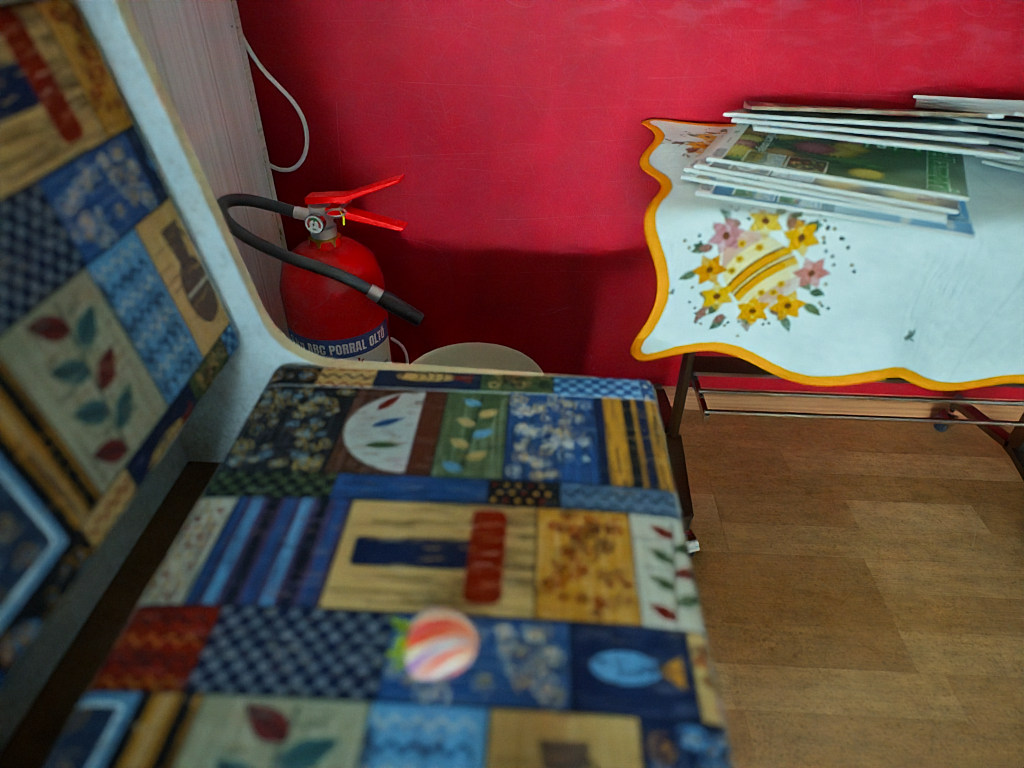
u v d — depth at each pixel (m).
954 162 0.809
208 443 0.787
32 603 0.408
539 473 0.565
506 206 1.142
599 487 0.554
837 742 0.827
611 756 0.378
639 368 1.332
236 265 0.645
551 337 1.298
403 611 0.452
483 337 1.305
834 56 0.981
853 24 0.955
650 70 1.004
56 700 0.565
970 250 0.703
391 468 0.567
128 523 0.690
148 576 0.668
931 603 0.993
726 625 0.959
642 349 0.807
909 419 0.954
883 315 0.731
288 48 1.009
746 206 0.735
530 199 1.133
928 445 1.284
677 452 1.114
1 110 0.425
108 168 0.517
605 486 0.555
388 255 1.209
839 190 0.737
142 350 0.530
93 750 0.380
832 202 0.731
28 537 0.409
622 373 1.341
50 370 0.438
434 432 0.608
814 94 1.013
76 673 0.584
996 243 0.702
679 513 0.543
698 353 1.304
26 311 0.425
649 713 0.400
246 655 0.425
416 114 1.058
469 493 0.544
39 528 0.417
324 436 0.602
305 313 0.968
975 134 0.878
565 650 0.431
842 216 0.709
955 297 0.735
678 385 1.092
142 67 0.539
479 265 1.212
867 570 1.041
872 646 0.934
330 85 1.038
